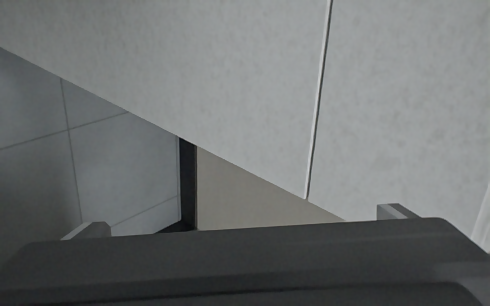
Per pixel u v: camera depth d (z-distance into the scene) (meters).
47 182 1.073
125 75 0.530
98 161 1.153
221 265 0.087
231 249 0.093
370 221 0.103
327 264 0.084
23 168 1.019
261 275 0.083
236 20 0.389
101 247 0.098
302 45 0.352
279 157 0.406
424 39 0.290
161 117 0.508
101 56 0.551
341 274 0.082
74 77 0.613
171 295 0.081
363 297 0.078
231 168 1.223
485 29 0.266
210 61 0.427
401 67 0.305
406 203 0.335
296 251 0.090
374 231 0.098
